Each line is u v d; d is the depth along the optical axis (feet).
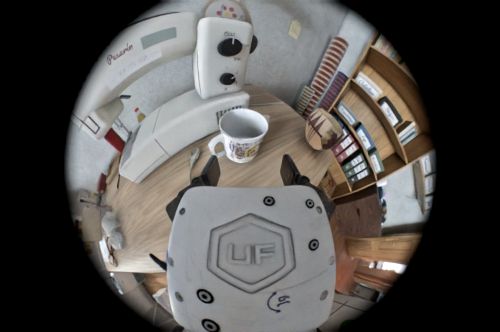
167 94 0.661
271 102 1.081
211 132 0.641
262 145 0.713
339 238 2.196
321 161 0.758
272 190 0.180
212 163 0.330
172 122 0.360
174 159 0.561
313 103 2.340
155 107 0.650
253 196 0.169
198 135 0.580
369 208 0.816
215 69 0.288
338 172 3.002
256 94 1.151
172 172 0.518
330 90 1.431
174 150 0.513
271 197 0.165
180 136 0.472
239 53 0.237
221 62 0.259
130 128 0.423
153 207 0.365
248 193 0.175
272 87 1.743
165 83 0.485
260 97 1.111
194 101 0.444
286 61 1.008
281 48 0.641
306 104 2.307
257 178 0.598
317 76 1.393
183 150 0.604
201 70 0.256
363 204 1.093
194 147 0.628
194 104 0.425
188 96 0.486
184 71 0.539
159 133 0.330
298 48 0.587
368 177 1.207
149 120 0.346
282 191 0.176
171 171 0.519
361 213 1.129
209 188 0.183
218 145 0.661
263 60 0.926
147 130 0.304
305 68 1.251
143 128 0.307
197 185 0.248
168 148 0.458
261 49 0.656
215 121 0.578
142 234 0.201
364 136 0.982
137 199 0.321
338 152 2.101
